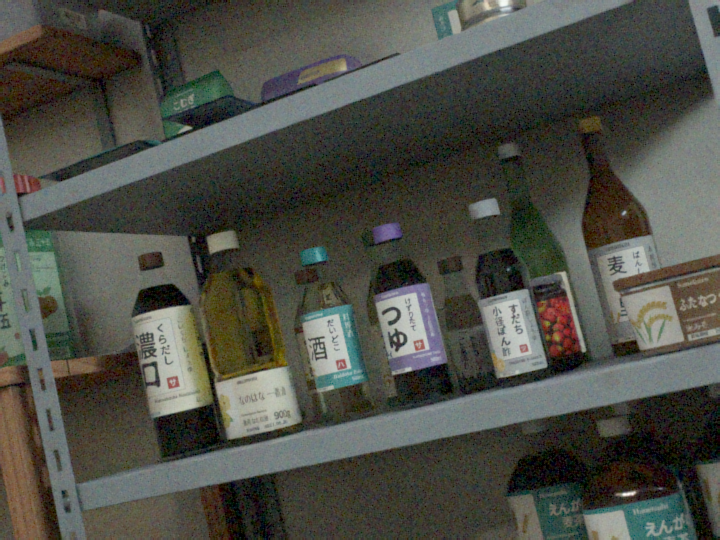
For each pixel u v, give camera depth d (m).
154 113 1.730
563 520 1.291
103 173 1.230
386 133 1.265
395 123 1.225
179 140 1.185
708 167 1.357
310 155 1.287
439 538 1.515
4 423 1.290
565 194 1.437
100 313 1.778
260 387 1.244
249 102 1.262
